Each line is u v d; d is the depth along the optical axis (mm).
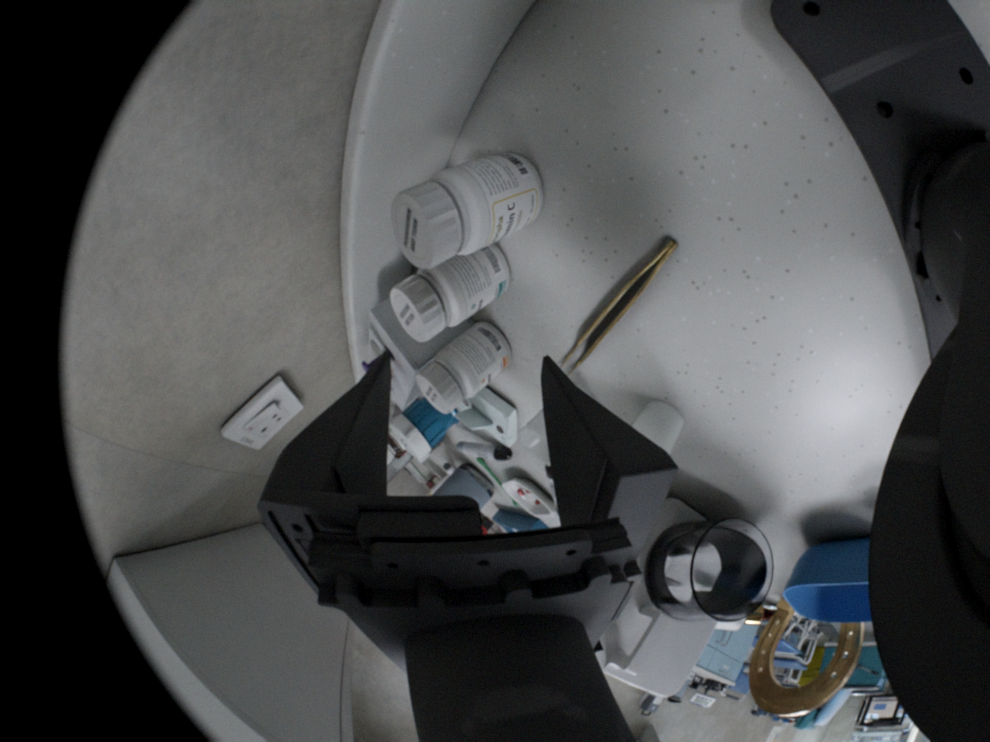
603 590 73
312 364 271
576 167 143
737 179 112
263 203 93
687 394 191
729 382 171
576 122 128
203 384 116
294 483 54
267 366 191
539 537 67
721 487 225
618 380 215
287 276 150
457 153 170
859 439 144
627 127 120
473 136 157
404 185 161
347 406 86
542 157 147
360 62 77
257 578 259
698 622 206
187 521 134
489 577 64
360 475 83
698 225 132
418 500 66
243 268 107
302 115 76
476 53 105
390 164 135
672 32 85
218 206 66
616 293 176
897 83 52
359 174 122
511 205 142
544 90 124
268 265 126
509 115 140
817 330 129
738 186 113
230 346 131
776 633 254
